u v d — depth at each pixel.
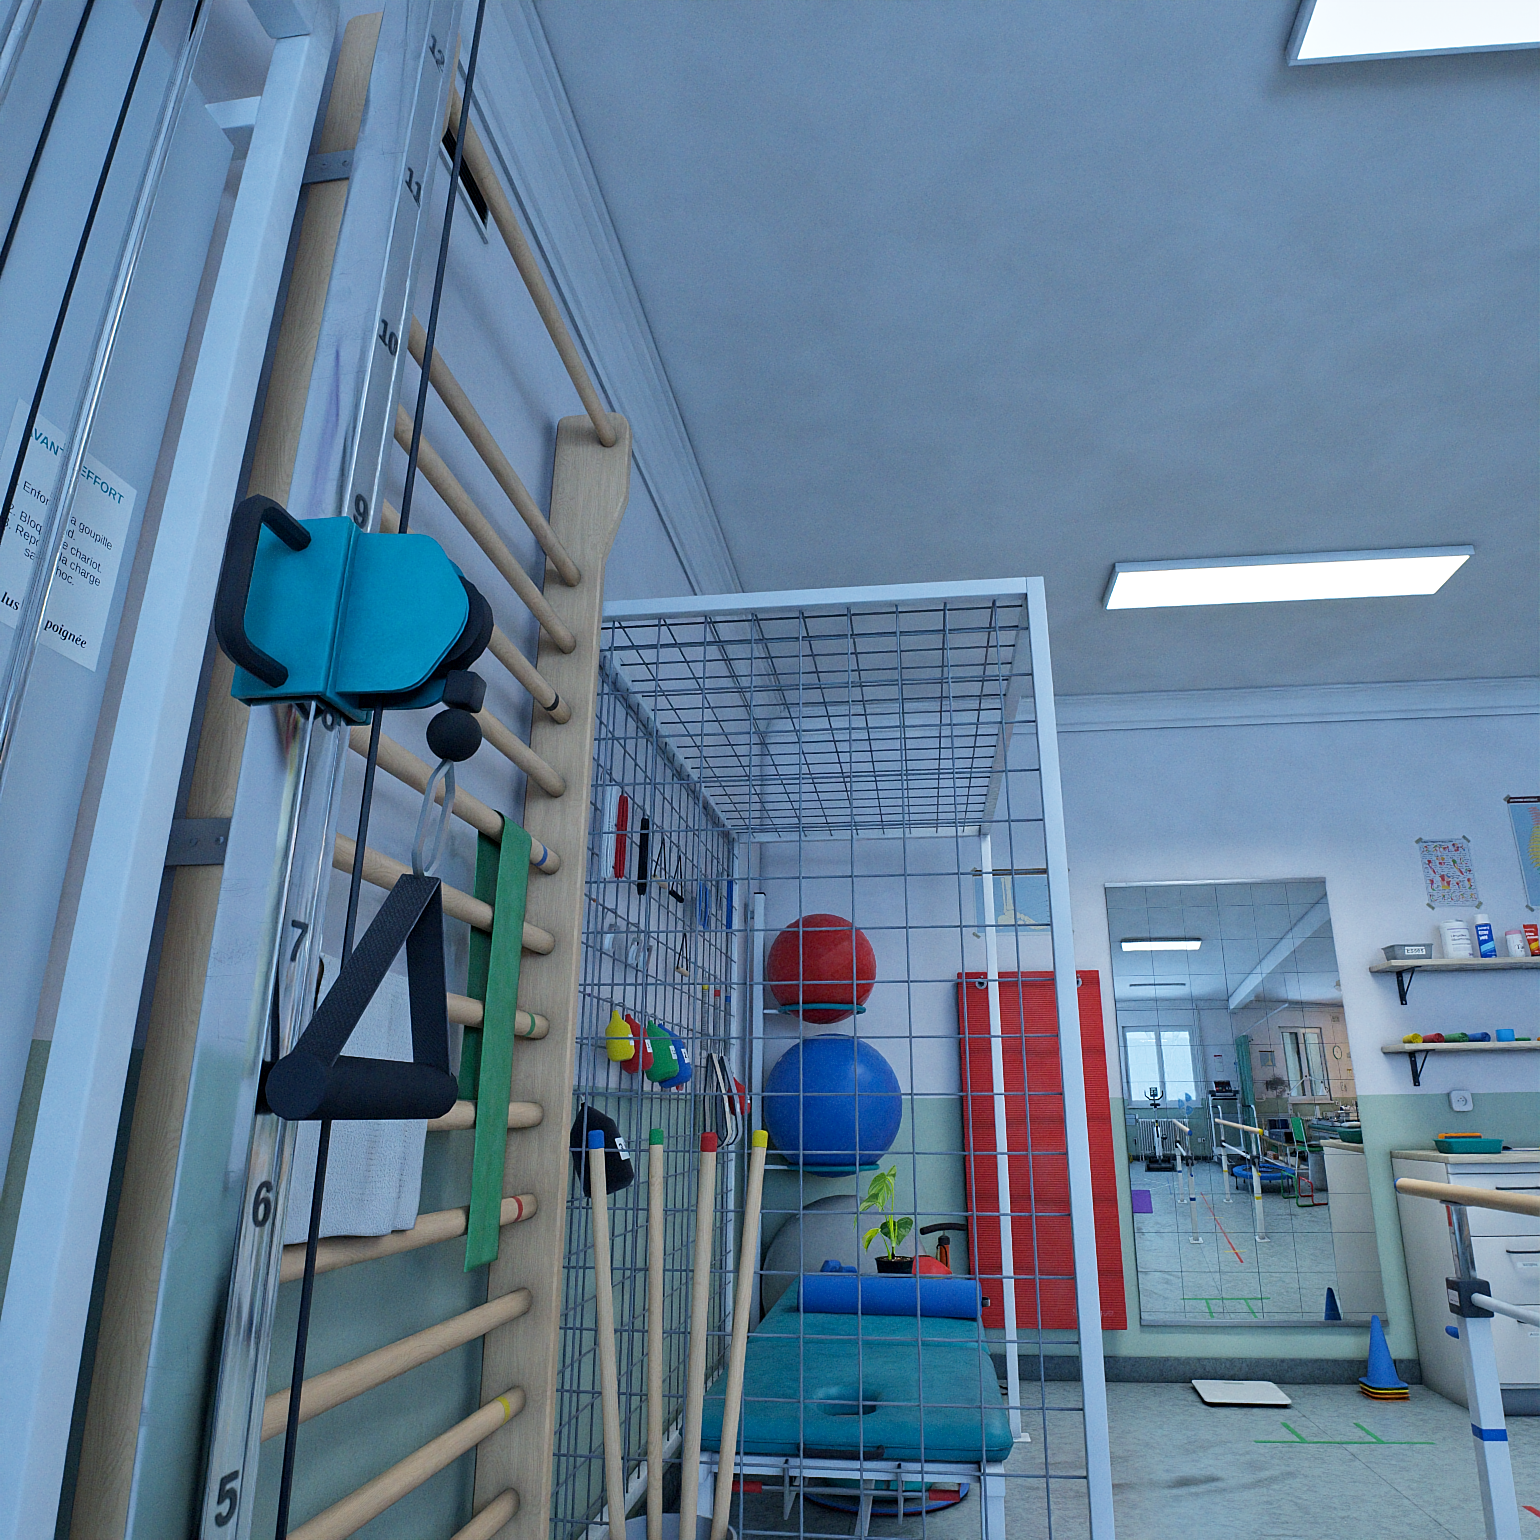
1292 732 4.740
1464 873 4.451
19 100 0.766
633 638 2.780
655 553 3.057
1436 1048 4.048
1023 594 2.112
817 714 4.981
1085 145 2.045
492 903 1.642
